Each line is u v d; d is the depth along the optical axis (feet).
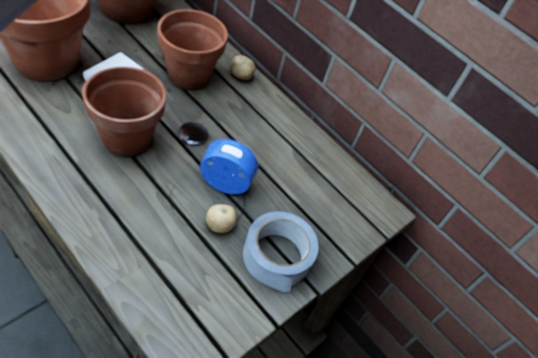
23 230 4.512
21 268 5.177
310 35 3.150
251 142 3.111
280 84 3.580
